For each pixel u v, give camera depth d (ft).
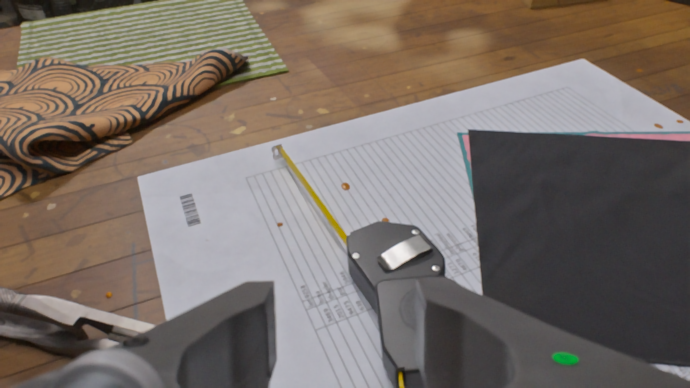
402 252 0.992
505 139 1.395
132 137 1.453
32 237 1.166
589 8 2.061
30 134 1.252
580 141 1.382
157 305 1.019
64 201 1.255
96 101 1.547
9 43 1.926
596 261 1.069
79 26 2.007
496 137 1.403
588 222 1.154
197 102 1.586
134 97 1.558
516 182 1.261
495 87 1.616
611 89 1.593
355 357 0.924
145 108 1.468
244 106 1.563
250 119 1.509
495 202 1.209
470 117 1.492
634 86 1.605
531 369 0.305
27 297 0.912
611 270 1.051
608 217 1.165
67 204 1.247
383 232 1.051
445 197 1.237
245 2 2.179
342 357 0.924
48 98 1.523
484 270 1.057
